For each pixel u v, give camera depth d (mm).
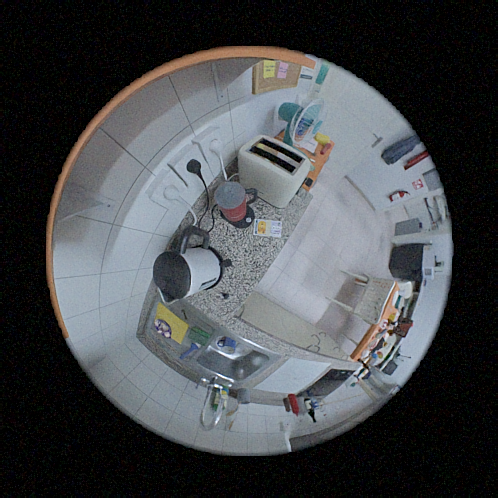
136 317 345
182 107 92
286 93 199
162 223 300
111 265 165
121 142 58
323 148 462
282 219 438
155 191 179
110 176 80
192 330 393
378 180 864
